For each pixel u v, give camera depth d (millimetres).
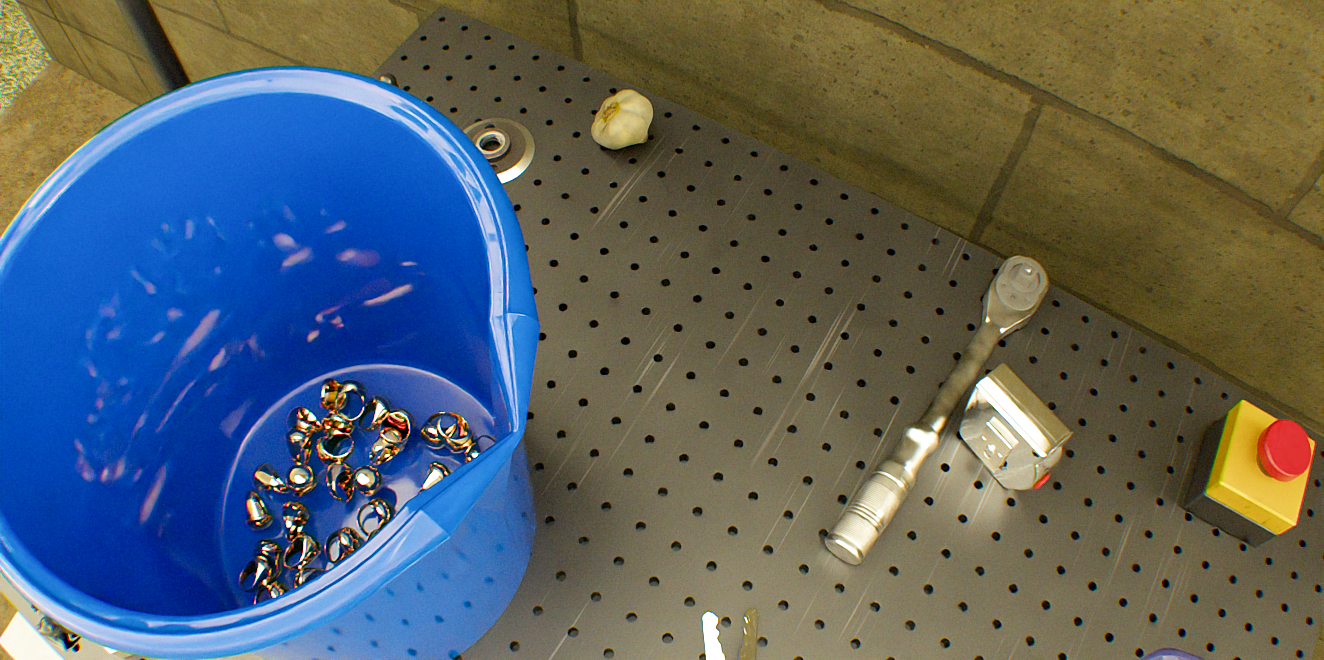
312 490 599
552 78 767
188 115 423
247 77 423
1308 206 585
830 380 643
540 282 678
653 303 670
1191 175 633
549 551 590
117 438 477
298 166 470
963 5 632
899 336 658
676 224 700
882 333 659
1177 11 534
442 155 402
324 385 604
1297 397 741
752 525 597
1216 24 523
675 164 726
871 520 571
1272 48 510
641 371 647
